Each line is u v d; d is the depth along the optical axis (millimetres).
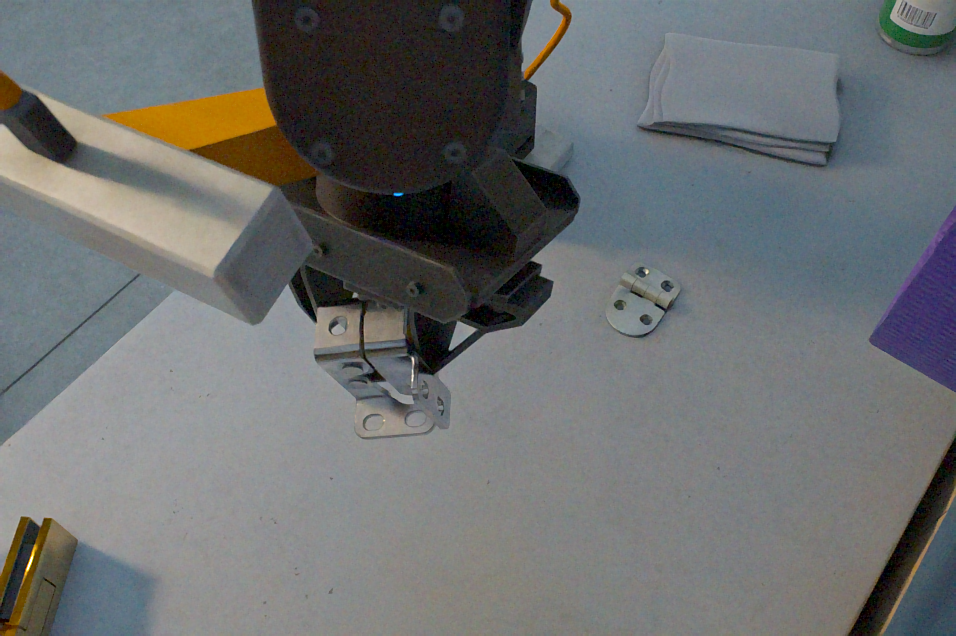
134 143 215
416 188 245
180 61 2100
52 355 1696
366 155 240
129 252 213
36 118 204
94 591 573
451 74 228
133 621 563
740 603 565
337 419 633
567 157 747
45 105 206
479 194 311
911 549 627
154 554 585
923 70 805
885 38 821
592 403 638
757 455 616
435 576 575
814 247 706
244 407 639
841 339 663
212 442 625
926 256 389
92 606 568
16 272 1795
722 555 580
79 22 2173
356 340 355
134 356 661
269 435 628
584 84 800
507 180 321
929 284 309
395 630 558
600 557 581
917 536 639
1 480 612
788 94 759
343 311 363
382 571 577
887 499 599
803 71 772
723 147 760
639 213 725
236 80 2066
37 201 216
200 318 678
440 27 222
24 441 627
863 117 776
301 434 628
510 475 610
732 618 560
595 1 857
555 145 740
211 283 199
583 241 711
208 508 601
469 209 316
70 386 649
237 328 673
